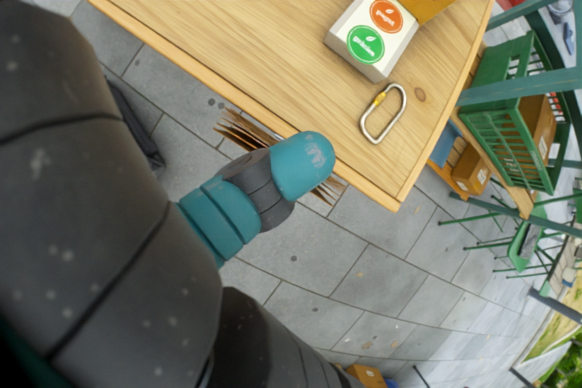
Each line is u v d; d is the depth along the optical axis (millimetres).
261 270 903
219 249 67
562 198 584
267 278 910
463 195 983
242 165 86
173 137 773
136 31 120
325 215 953
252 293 898
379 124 173
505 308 1570
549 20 1484
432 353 1303
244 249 876
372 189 176
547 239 1686
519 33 1276
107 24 637
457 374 1535
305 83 156
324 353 1028
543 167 374
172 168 781
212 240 65
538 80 233
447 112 191
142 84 719
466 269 1255
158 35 126
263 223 86
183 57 133
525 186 503
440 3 124
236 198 75
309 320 981
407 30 152
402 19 150
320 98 160
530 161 431
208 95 796
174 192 788
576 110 402
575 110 405
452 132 922
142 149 642
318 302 983
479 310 1401
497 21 402
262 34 146
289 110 155
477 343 1516
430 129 187
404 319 1150
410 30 153
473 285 1310
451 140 927
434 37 182
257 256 892
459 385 1635
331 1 156
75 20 575
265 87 150
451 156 939
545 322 2253
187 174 798
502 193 1287
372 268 1041
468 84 496
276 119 153
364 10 142
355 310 1044
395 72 174
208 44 137
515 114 331
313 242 950
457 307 1291
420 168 187
